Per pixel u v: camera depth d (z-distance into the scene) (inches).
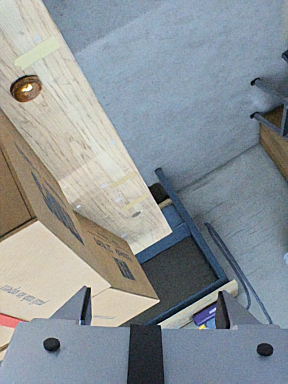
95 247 31.91
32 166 20.12
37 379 5.88
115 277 32.09
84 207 32.96
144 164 109.35
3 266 16.26
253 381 5.97
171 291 126.97
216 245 128.42
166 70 82.13
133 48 72.60
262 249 125.74
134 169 31.91
